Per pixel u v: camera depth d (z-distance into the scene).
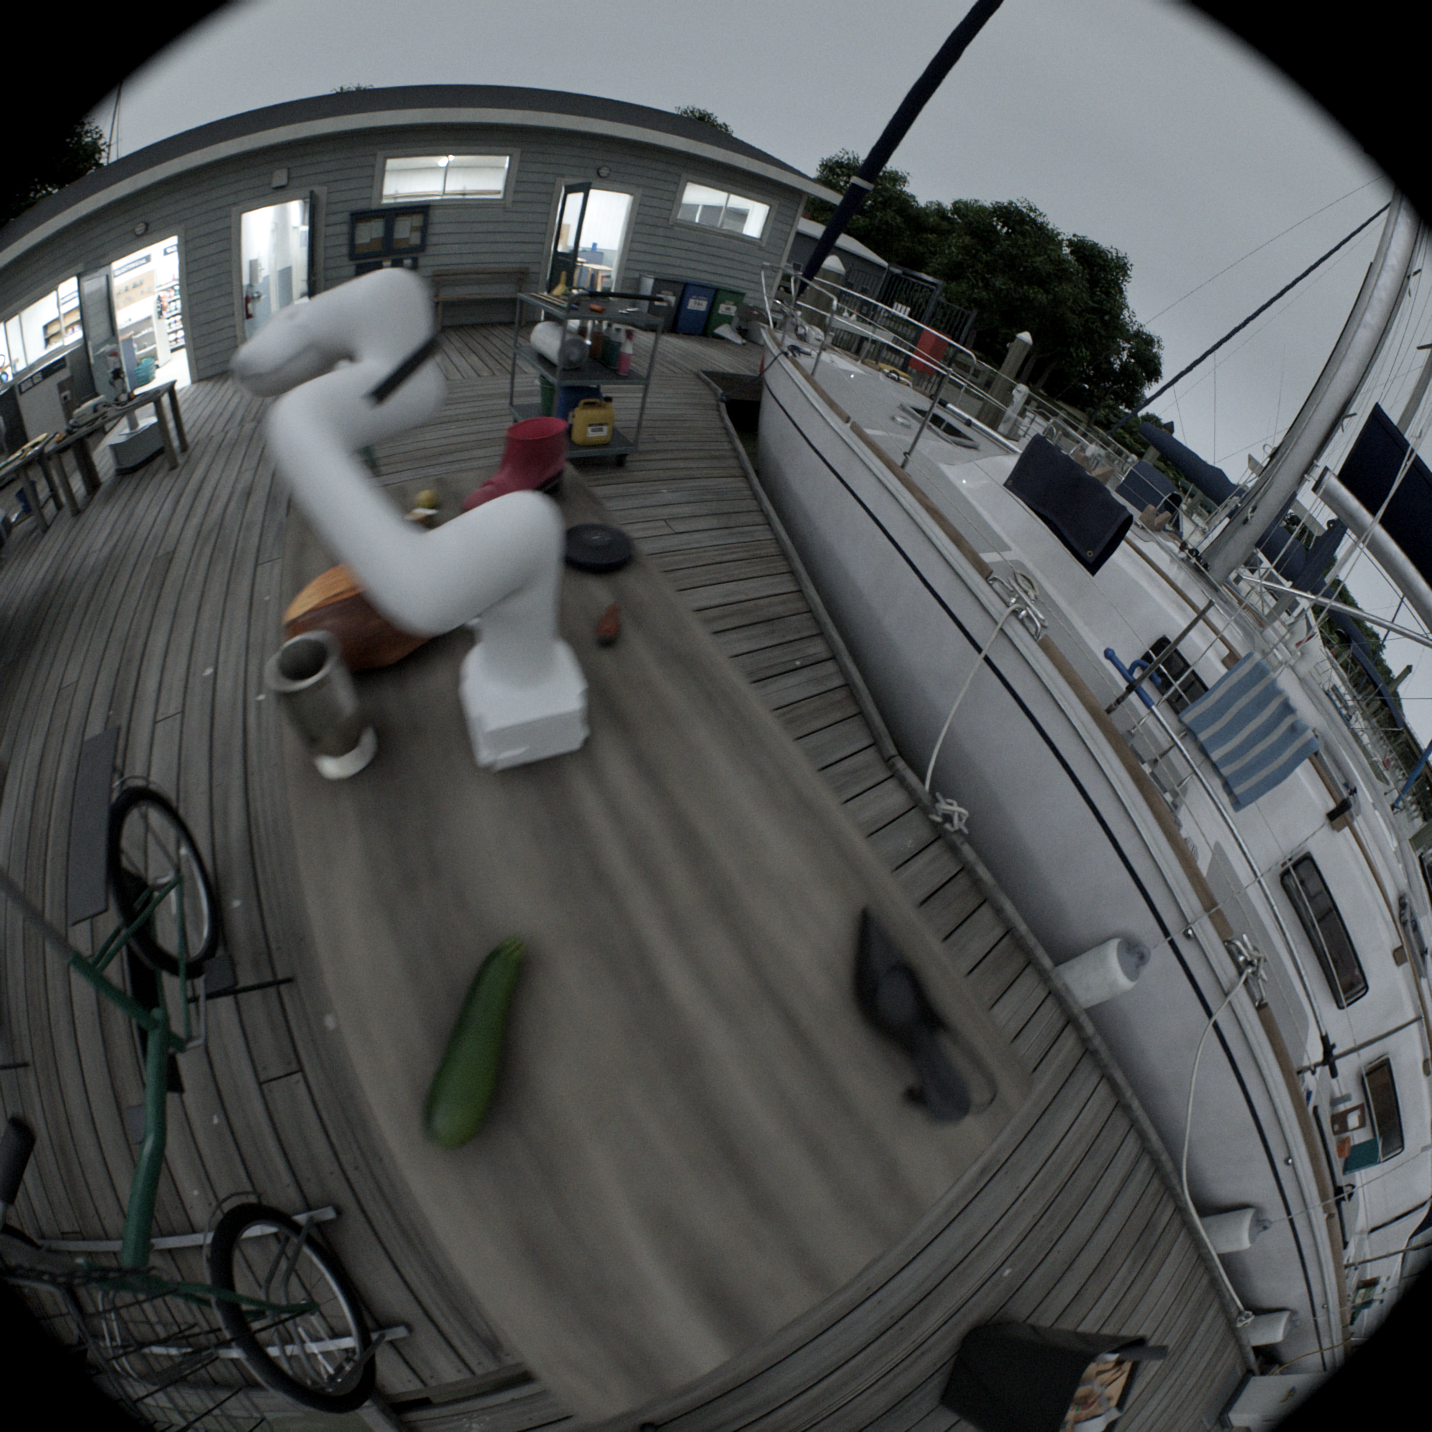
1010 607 1.737
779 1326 0.271
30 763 0.858
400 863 0.462
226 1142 0.653
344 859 0.445
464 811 0.514
